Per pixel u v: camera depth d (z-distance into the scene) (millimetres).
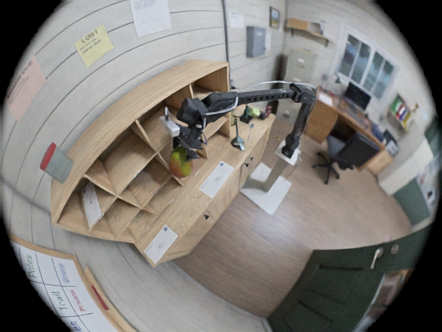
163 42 438
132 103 376
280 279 939
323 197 1381
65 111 239
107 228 449
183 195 768
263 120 1071
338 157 1065
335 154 1203
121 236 507
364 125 1070
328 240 1061
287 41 1433
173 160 464
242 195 1542
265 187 1478
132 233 623
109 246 571
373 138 942
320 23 763
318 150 1792
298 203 1401
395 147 711
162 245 602
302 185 1520
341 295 251
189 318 403
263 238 1242
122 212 526
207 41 624
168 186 789
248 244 1225
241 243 1240
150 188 593
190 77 428
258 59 1227
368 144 679
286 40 1428
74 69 186
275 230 1272
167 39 441
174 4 296
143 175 637
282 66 1907
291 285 864
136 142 526
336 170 1559
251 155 1117
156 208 713
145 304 338
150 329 174
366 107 1052
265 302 796
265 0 597
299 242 1143
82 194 393
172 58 546
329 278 503
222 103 368
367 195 1204
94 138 302
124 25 234
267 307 749
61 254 152
